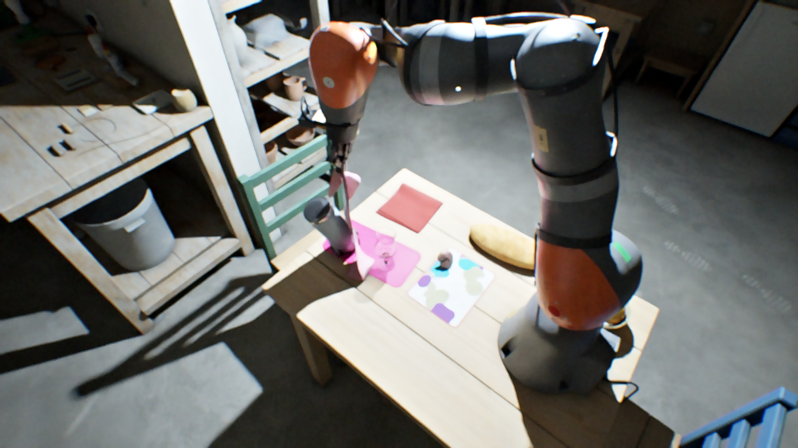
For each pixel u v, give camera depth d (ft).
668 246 7.566
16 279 6.797
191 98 4.946
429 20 13.597
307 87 7.162
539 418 3.243
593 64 1.872
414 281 4.062
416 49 2.238
